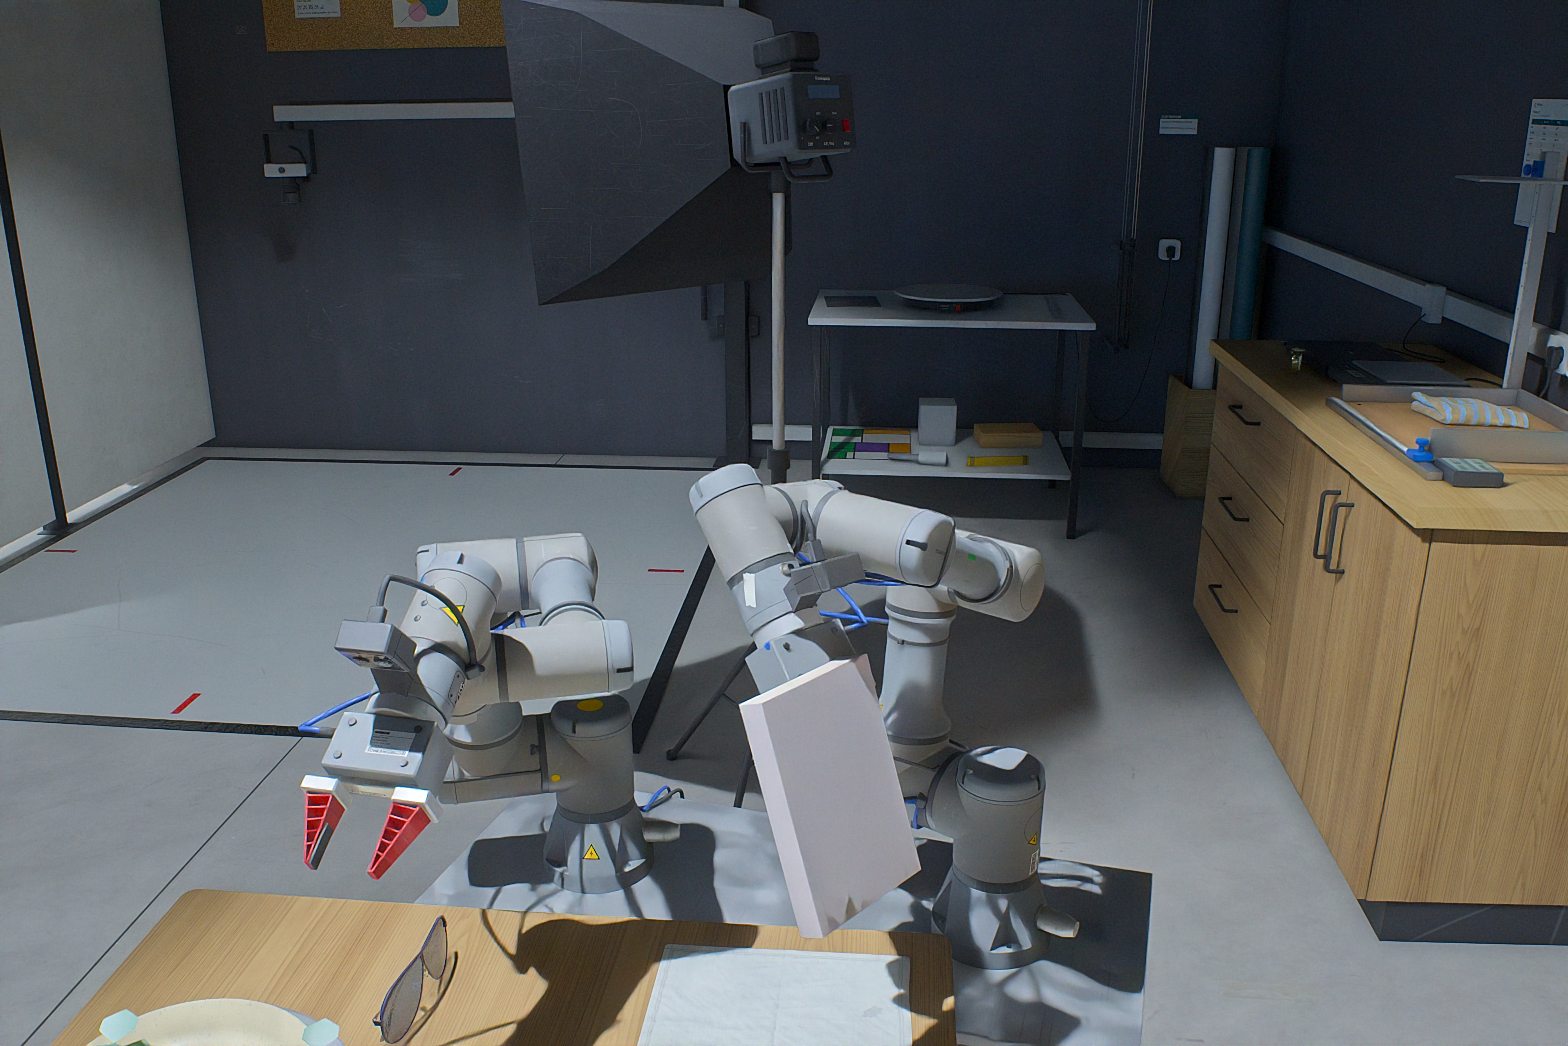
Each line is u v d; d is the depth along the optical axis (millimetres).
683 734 3059
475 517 4905
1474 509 2108
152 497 5151
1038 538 4688
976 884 1306
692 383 5618
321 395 5780
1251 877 2644
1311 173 4640
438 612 991
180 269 5532
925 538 1059
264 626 3893
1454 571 2171
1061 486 5310
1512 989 2287
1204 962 2382
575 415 5710
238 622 3921
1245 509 3264
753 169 2345
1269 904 2553
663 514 4941
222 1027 1076
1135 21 4987
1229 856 2720
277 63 5314
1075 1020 1234
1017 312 4605
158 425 5407
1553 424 2594
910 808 1338
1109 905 1413
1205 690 3488
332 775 933
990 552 1212
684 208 2420
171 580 4261
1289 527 2893
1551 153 2599
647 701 3421
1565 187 2816
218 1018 1077
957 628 3899
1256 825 2836
